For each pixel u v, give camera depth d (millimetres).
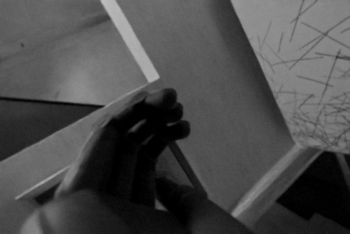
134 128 91
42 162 306
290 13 286
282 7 291
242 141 464
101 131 68
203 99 421
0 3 698
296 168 514
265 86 492
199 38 417
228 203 449
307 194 802
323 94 312
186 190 76
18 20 813
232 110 452
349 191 590
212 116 430
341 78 274
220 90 438
